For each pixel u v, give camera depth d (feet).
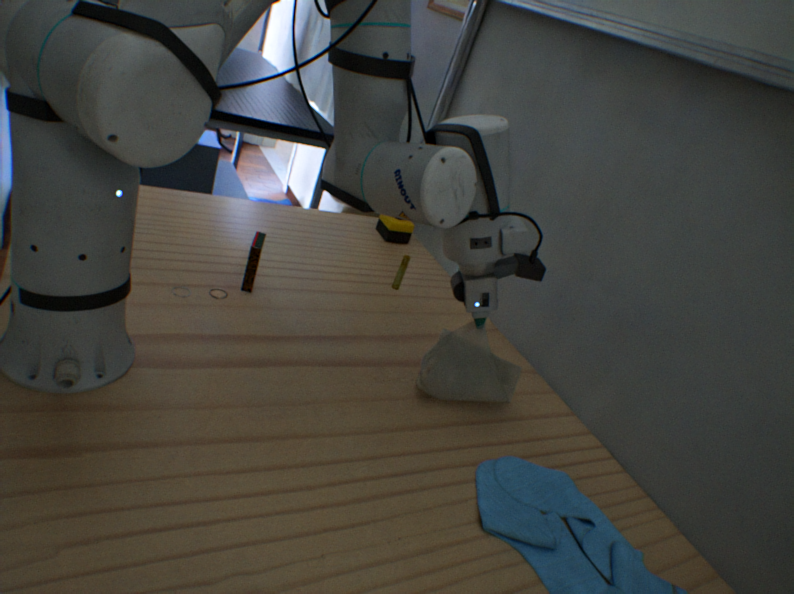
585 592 2.085
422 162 2.114
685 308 2.636
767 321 2.314
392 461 2.367
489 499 2.349
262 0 1.710
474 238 2.451
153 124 1.579
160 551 1.697
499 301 3.796
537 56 3.590
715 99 2.549
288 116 6.641
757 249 2.365
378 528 2.044
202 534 1.793
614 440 2.952
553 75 3.470
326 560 1.861
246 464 2.097
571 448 2.870
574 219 3.268
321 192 6.997
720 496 2.430
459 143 2.274
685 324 2.639
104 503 1.770
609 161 3.072
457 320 3.686
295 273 3.510
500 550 2.140
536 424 2.953
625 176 2.977
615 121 3.043
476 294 2.619
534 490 2.479
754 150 2.383
